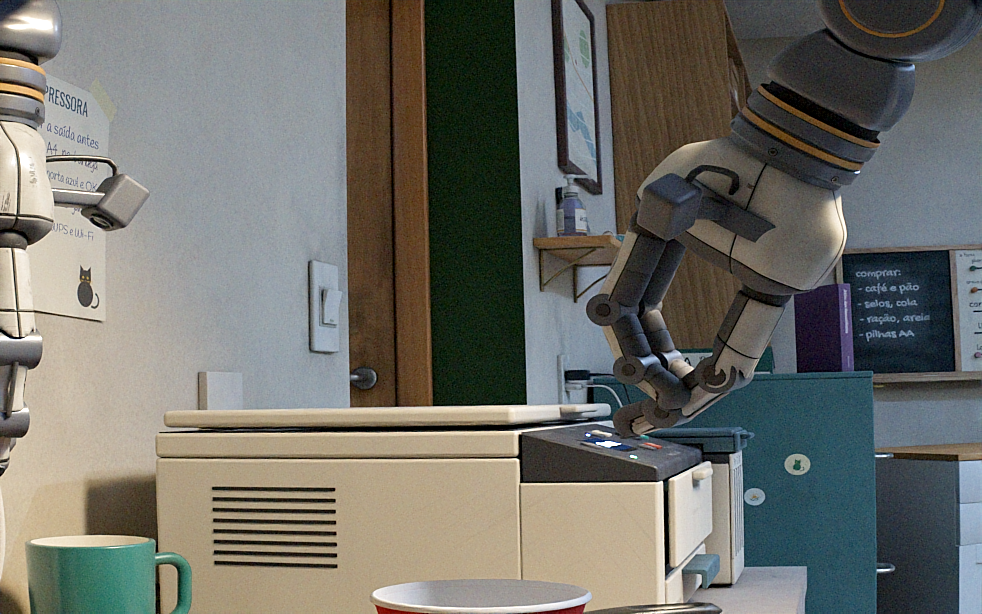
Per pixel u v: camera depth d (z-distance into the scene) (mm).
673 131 3500
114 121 1089
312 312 1478
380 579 931
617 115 3541
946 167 4648
